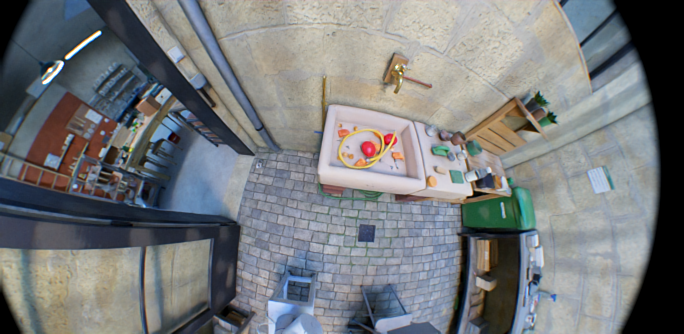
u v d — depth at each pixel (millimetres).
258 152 1564
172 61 323
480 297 579
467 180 573
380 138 818
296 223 1262
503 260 587
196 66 485
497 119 391
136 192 856
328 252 1159
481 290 618
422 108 642
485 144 644
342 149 803
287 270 1083
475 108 458
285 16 313
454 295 826
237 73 585
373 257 1127
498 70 214
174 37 261
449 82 415
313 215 1294
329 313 905
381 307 904
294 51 475
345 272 1079
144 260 251
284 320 489
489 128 501
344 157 782
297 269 1091
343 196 1365
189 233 575
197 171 1468
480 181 533
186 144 1664
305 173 1461
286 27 360
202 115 781
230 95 759
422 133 713
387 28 309
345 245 1183
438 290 900
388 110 749
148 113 933
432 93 519
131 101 1442
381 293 972
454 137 654
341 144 775
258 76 618
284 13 301
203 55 425
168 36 230
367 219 1276
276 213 1299
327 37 400
